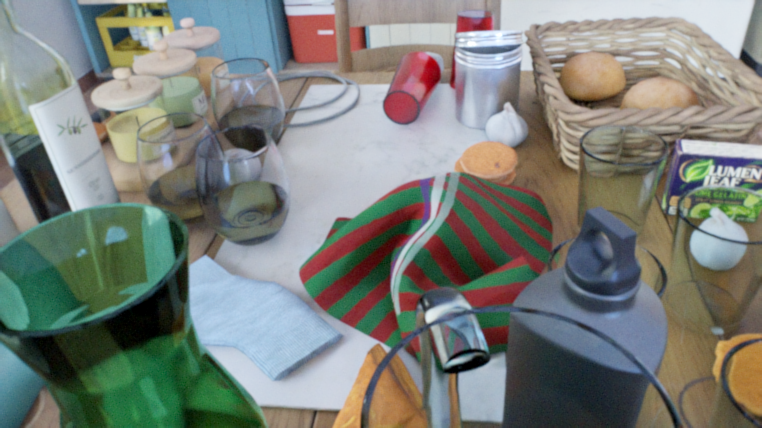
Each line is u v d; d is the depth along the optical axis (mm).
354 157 746
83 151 562
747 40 2681
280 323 503
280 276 566
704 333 480
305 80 975
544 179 683
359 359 476
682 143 587
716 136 635
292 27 2850
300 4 2787
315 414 446
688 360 459
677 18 840
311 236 615
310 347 478
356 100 878
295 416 440
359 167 725
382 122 821
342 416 416
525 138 739
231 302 526
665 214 616
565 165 706
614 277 280
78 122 552
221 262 589
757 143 720
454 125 800
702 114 605
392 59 1457
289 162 745
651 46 853
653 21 847
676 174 587
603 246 299
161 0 2775
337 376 463
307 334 490
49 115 522
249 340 488
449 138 771
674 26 835
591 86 794
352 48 2879
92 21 2941
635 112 617
